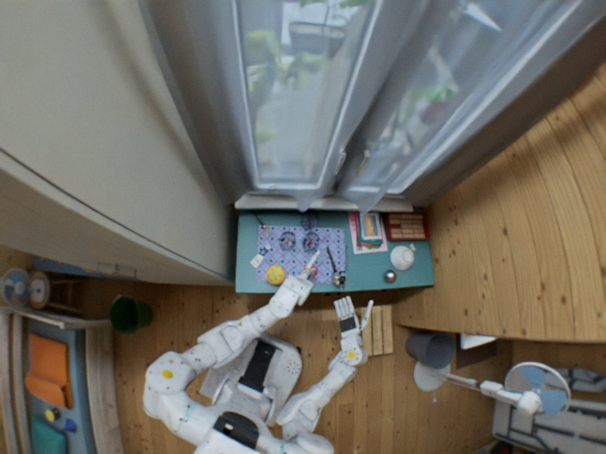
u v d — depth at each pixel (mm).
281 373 1240
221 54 381
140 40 301
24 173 143
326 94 440
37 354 953
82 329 1172
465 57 335
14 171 130
